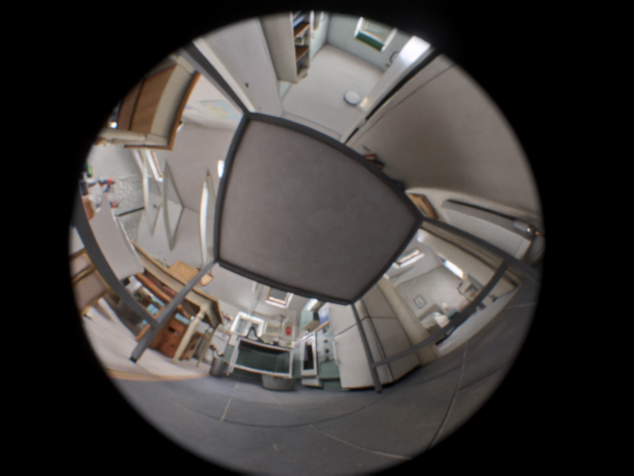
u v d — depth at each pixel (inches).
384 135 15.96
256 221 23.60
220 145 46.26
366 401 8.77
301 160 17.85
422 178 20.47
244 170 18.06
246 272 29.45
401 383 11.11
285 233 25.20
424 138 9.46
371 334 26.91
